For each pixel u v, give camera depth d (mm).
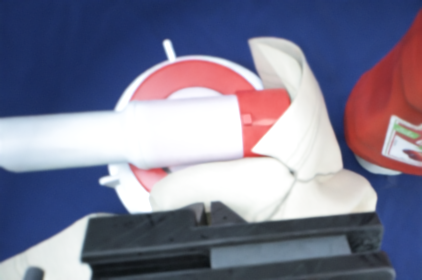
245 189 187
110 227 128
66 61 263
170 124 180
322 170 221
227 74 210
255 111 184
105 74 268
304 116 185
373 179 297
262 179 189
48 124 177
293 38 283
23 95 262
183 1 269
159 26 269
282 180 193
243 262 123
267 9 278
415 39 153
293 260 121
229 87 211
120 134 181
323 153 207
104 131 180
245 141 187
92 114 182
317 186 219
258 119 184
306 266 120
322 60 288
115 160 188
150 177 210
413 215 312
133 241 124
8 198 267
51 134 176
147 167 192
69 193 273
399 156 239
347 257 122
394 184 298
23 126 176
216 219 171
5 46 257
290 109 179
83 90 267
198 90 198
